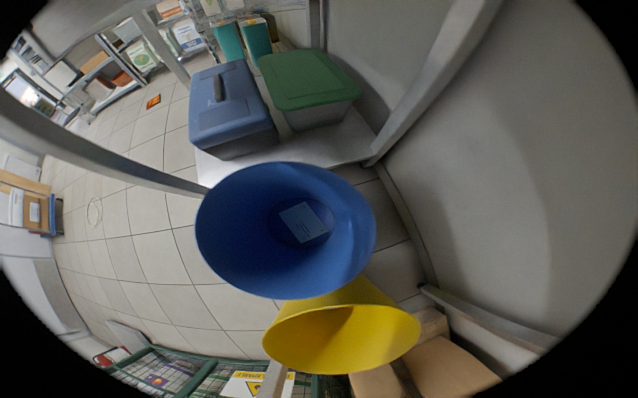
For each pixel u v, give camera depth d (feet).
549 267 0.250
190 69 3.670
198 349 0.993
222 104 1.318
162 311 1.356
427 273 1.643
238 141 1.440
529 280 0.344
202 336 1.202
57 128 0.247
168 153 2.552
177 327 1.223
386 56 1.109
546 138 0.348
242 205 1.397
